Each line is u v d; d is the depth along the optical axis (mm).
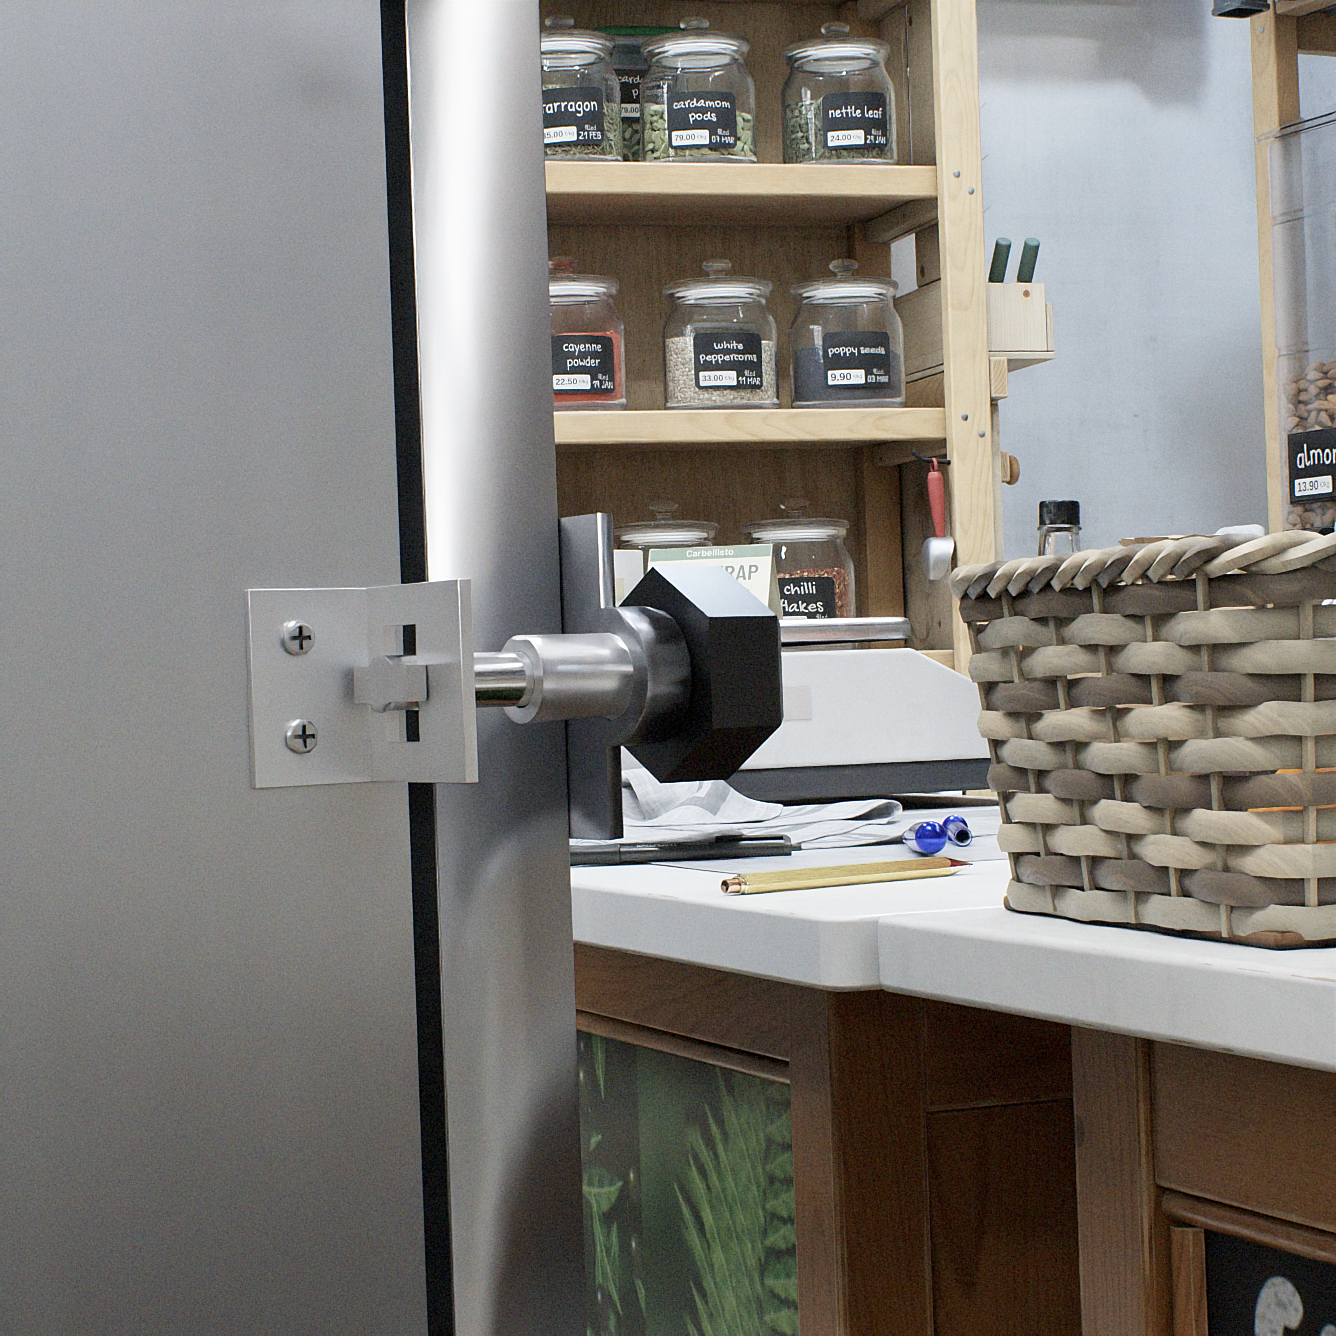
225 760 796
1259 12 3220
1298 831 946
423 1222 827
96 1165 772
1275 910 950
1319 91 3645
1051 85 3552
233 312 801
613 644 835
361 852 819
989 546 3142
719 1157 1397
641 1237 1492
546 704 818
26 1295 761
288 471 809
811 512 3432
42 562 768
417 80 839
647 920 1321
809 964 1164
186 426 793
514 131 857
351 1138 815
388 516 827
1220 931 979
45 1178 764
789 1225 1326
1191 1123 1040
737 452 3409
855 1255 1244
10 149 766
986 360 3145
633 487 3376
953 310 3136
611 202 3215
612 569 847
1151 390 3580
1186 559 949
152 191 789
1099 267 3564
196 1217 788
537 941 854
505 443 852
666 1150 1458
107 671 778
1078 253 3557
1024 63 3543
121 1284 776
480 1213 840
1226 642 945
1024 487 3534
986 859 1454
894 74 3387
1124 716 1023
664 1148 1460
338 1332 811
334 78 821
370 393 824
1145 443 3576
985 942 1063
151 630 785
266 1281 799
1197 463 3594
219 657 796
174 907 787
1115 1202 1081
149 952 782
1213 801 965
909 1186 1254
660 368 3387
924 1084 1259
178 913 787
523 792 852
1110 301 3567
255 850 801
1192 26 3601
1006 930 1056
